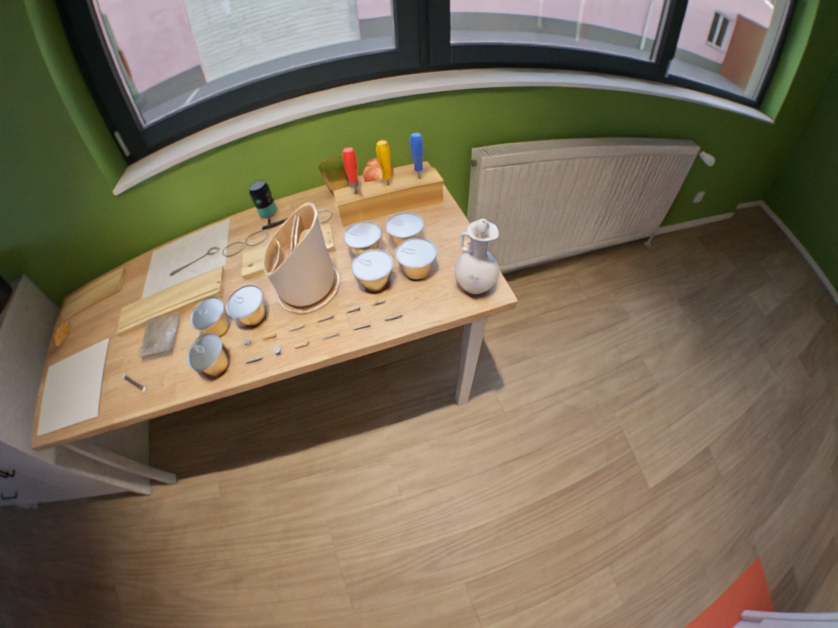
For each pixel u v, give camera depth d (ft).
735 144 4.322
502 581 3.155
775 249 6.150
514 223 4.126
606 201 4.311
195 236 2.827
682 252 5.865
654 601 2.755
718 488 3.427
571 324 4.970
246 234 2.777
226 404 4.354
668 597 2.744
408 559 3.335
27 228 1.750
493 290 2.359
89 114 1.631
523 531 3.467
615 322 4.973
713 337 4.763
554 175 3.622
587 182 3.870
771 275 5.612
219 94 2.290
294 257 1.850
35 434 1.649
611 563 3.136
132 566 2.885
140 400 1.915
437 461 3.970
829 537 2.368
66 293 2.587
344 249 2.606
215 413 4.274
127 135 2.093
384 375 4.619
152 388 1.970
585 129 3.511
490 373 4.582
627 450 3.901
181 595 2.811
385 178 2.584
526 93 2.940
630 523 3.380
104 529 3.095
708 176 4.970
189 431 4.107
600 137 3.668
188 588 2.888
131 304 2.329
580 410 4.246
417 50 2.616
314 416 4.287
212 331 2.095
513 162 3.307
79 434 1.728
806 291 5.371
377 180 2.729
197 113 2.324
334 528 3.521
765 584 2.410
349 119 2.689
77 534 2.919
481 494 3.736
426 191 2.741
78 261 2.422
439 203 2.885
